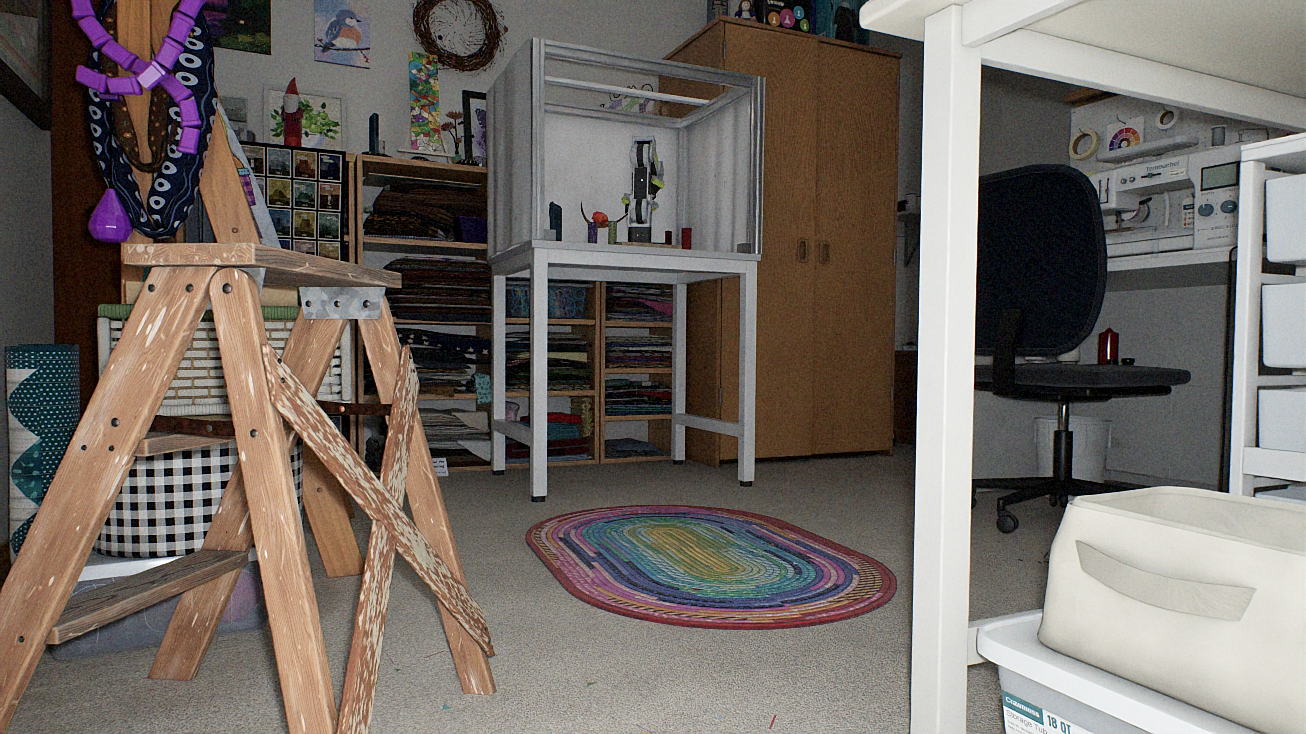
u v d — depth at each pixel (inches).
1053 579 32.61
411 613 59.37
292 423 32.47
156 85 61.57
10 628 33.13
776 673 48.99
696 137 132.83
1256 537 33.44
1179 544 28.16
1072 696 29.80
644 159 110.39
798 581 67.34
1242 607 25.89
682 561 73.30
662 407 140.14
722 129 124.13
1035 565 74.00
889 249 146.44
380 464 119.91
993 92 188.91
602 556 74.82
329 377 54.69
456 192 124.10
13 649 33.10
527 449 131.02
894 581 67.57
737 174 120.03
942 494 35.22
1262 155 40.31
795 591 64.57
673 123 133.13
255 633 55.01
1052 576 32.68
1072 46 38.46
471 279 124.90
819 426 141.20
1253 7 34.64
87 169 104.32
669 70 106.65
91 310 105.02
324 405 44.03
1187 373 87.65
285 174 112.21
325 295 43.74
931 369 35.73
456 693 45.81
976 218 35.42
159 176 61.19
